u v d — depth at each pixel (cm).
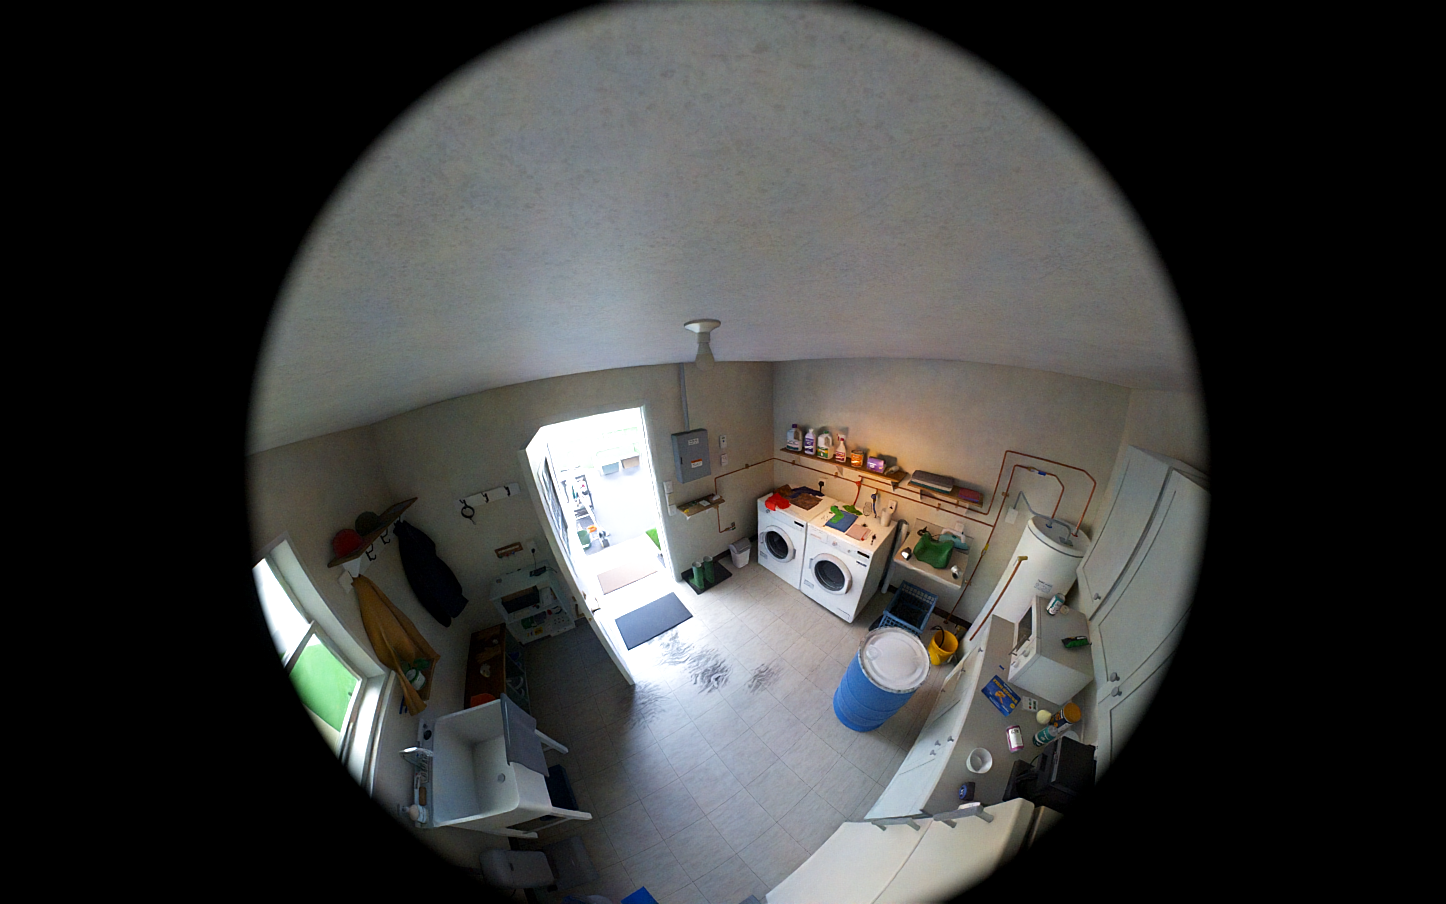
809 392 264.1
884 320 61.4
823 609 230.6
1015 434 119.4
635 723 132.7
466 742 57.6
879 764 89.5
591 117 5.6
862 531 199.5
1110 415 58.4
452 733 53.5
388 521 73.7
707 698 155.3
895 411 195.4
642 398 211.5
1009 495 129.8
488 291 21.9
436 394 82.2
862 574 187.4
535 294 28.3
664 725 133.3
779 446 322.7
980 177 7.0
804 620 221.2
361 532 56.7
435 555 118.2
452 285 16.6
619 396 198.7
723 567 304.4
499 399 141.1
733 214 18.6
